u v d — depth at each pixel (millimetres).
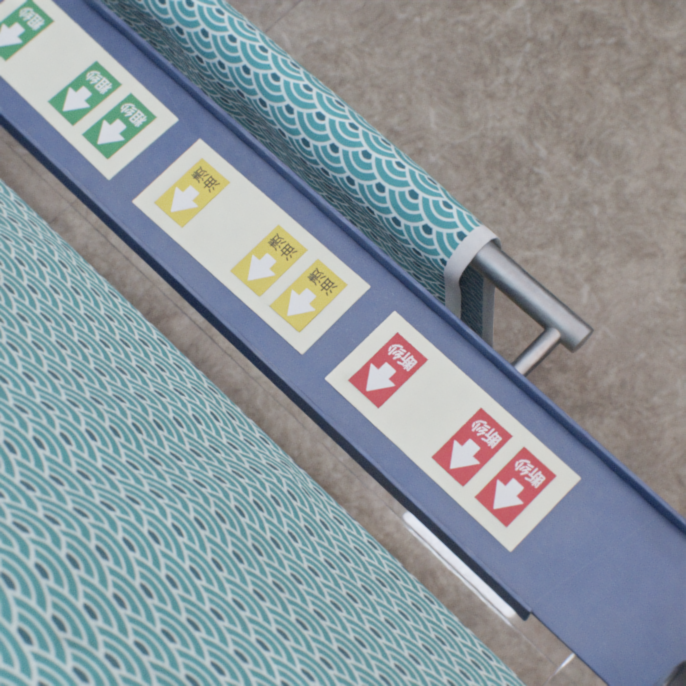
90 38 857
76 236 1696
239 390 1622
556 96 1727
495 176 1695
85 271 765
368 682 584
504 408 768
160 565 544
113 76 846
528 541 744
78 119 838
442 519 750
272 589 597
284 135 872
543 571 738
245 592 578
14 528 493
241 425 731
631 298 1636
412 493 755
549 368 1613
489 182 1693
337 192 878
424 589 711
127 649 484
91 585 498
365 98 1739
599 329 1625
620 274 1646
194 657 509
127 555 531
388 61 1754
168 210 815
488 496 751
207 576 566
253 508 643
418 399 771
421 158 1708
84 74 848
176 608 529
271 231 808
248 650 540
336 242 806
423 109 1730
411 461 761
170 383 712
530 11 1768
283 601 594
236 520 621
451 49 1755
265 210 813
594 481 753
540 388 1605
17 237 731
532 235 1668
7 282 676
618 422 1588
